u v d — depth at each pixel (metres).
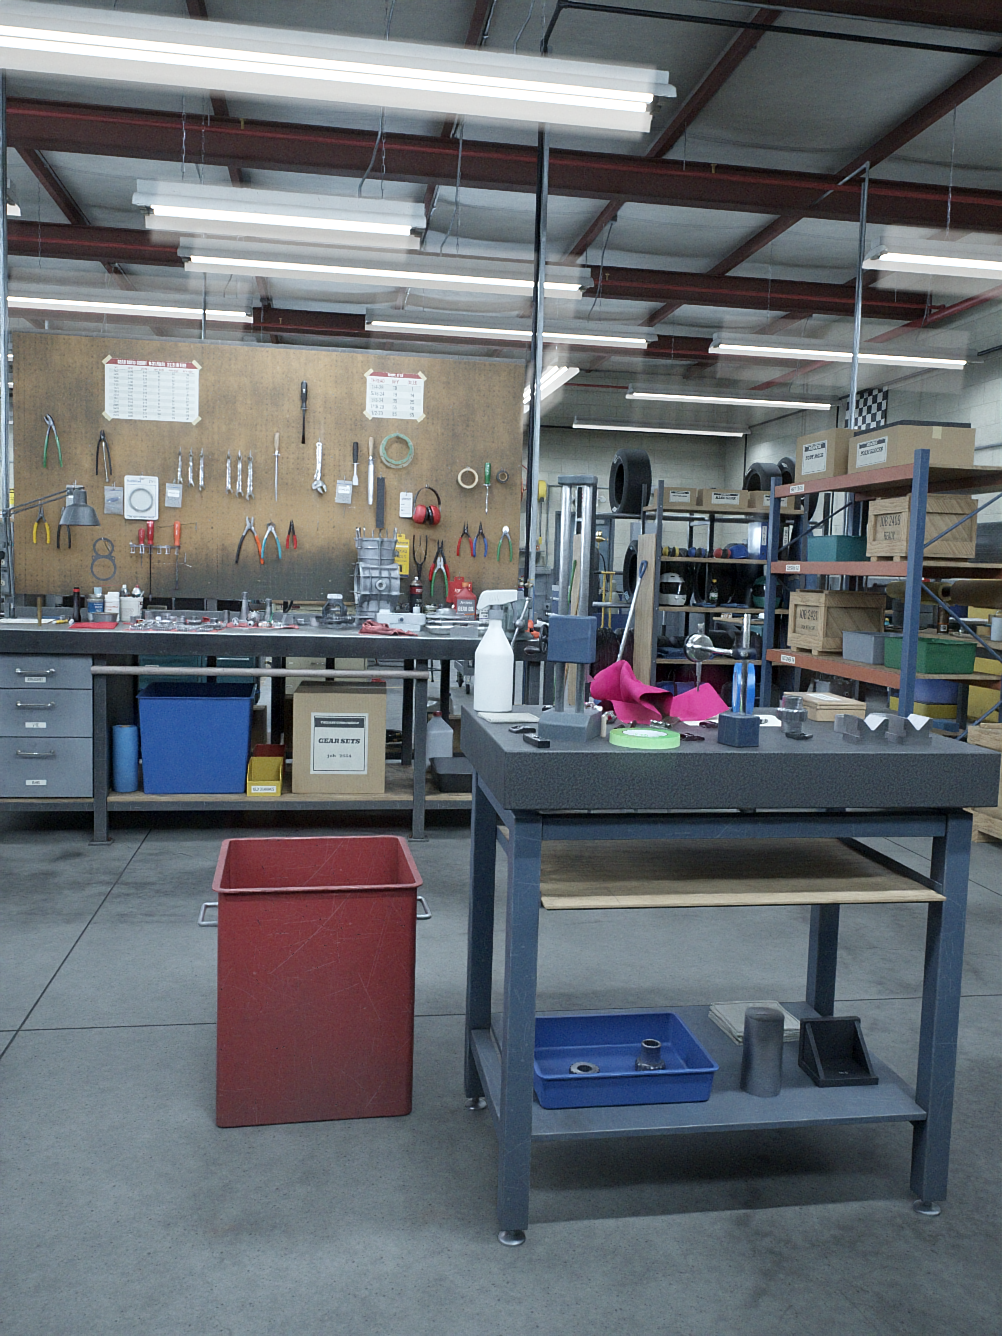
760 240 9.747
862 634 6.073
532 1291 1.823
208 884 4.046
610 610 12.246
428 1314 1.759
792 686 8.658
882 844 4.980
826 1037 2.227
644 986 3.182
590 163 6.974
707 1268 1.897
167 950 3.353
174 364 5.229
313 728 4.734
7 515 4.982
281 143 7.337
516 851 1.875
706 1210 2.070
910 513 5.327
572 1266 1.891
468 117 7.439
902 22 5.132
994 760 1.967
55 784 4.489
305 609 7.875
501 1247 1.938
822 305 10.894
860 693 7.248
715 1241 1.975
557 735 1.948
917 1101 2.089
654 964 3.363
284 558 5.395
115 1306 1.755
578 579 8.937
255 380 5.296
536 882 1.885
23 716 4.445
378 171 7.386
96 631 4.413
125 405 5.210
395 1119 2.374
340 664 7.951
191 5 5.774
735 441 16.174
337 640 4.572
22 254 9.693
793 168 8.132
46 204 9.540
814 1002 2.532
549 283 6.672
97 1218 1.986
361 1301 1.785
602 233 9.186
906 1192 2.152
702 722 2.185
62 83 7.041
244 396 5.295
